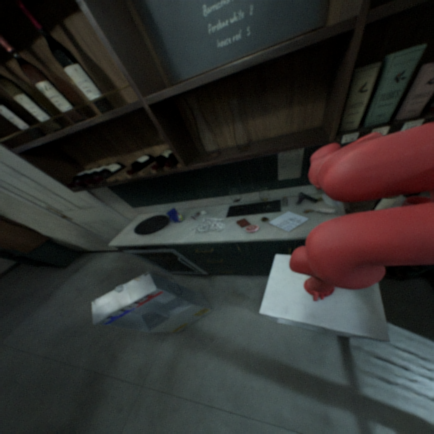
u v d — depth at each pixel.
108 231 2.117
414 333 1.129
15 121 0.778
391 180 0.157
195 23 0.534
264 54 0.456
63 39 0.605
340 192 0.185
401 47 0.539
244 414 1.047
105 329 1.751
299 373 1.124
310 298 0.634
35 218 1.988
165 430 1.082
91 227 2.062
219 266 1.511
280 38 0.543
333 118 0.586
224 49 0.579
